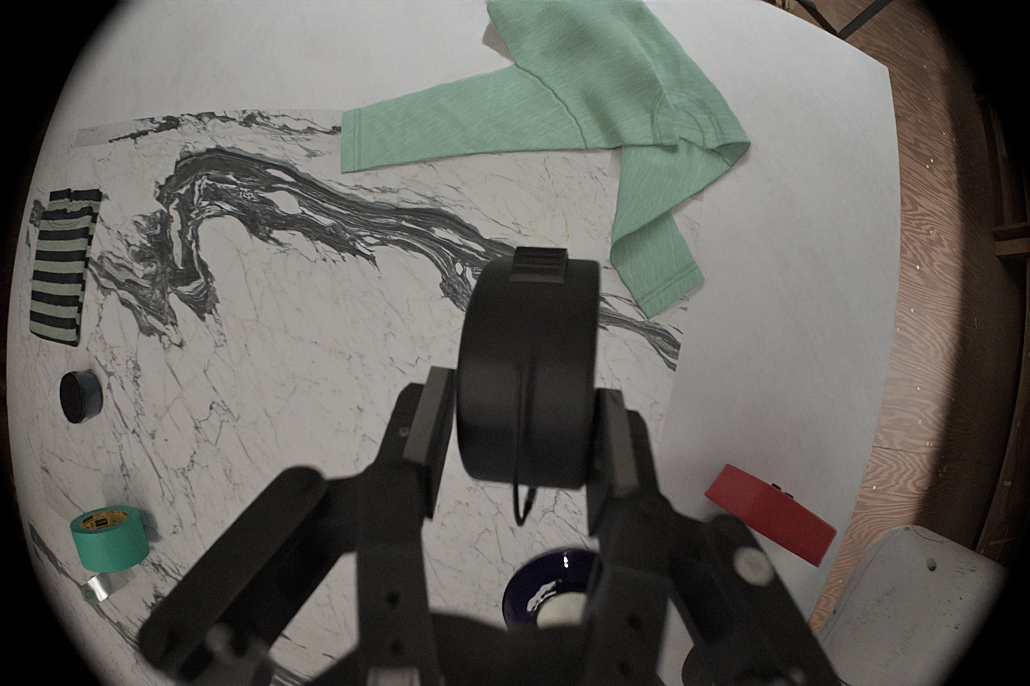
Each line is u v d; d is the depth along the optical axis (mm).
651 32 410
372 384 440
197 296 433
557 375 116
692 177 429
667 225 432
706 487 451
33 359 434
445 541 450
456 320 438
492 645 70
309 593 92
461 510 448
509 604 435
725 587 84
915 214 1212
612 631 69
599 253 435
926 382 1246
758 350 444
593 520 114
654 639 68
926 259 1221
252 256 432
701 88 415
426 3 420
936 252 1220
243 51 419
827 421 449
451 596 453
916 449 1260
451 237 433
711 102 418
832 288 441
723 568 86
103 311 432
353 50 422
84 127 418
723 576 85
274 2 415
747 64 426
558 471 125
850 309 442
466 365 119
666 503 99
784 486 453
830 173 434
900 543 272
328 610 454
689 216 434
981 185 1203
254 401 440
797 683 62
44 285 419
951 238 1217
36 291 418
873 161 432
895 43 1168
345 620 455
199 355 437
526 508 149
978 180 1202
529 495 155
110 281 430
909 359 1240
